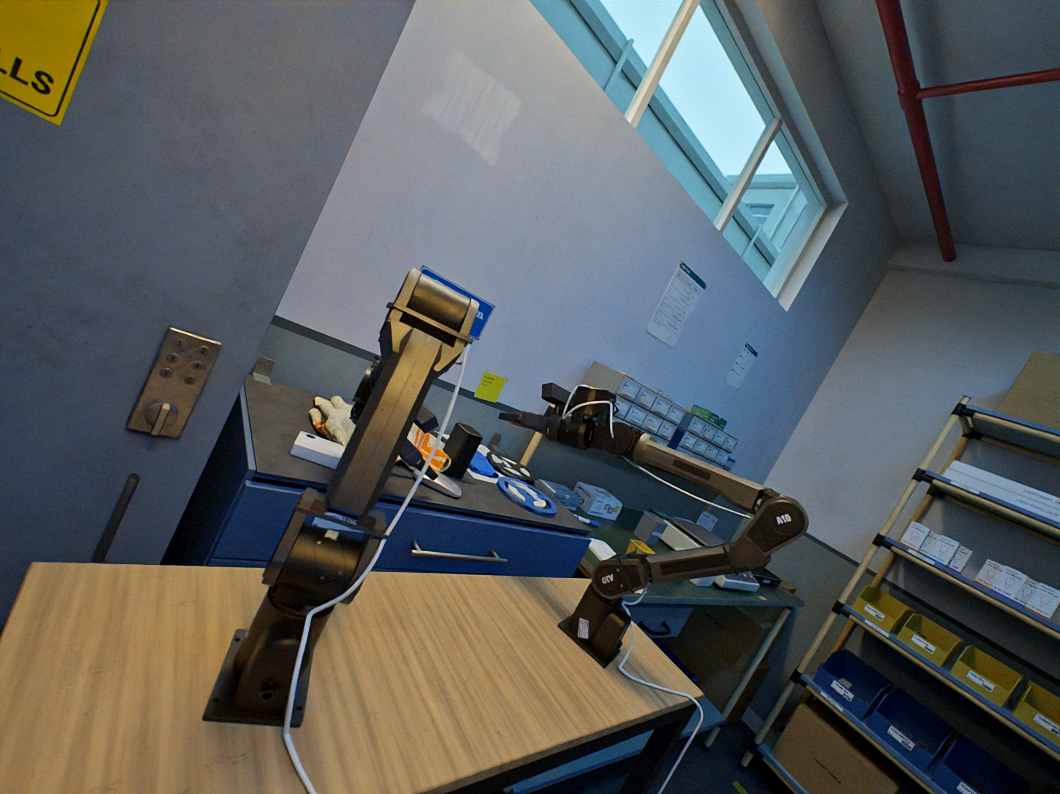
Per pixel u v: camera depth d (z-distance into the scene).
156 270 0.562
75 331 0.543
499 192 1.268
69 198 0.503
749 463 2.685
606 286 1.601
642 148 1.476
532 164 1.291
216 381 0.638
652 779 0.812
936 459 2.337
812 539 2.611
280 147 0.585
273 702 0.404
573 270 1.499
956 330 2.442
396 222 1.149
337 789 0.382
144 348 0.583
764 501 0.669
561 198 1.380
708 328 2.007
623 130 1.414
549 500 1.246
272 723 0.403
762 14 1.549
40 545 0.598
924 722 2.016
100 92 0.488
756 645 2.268
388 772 0.414
